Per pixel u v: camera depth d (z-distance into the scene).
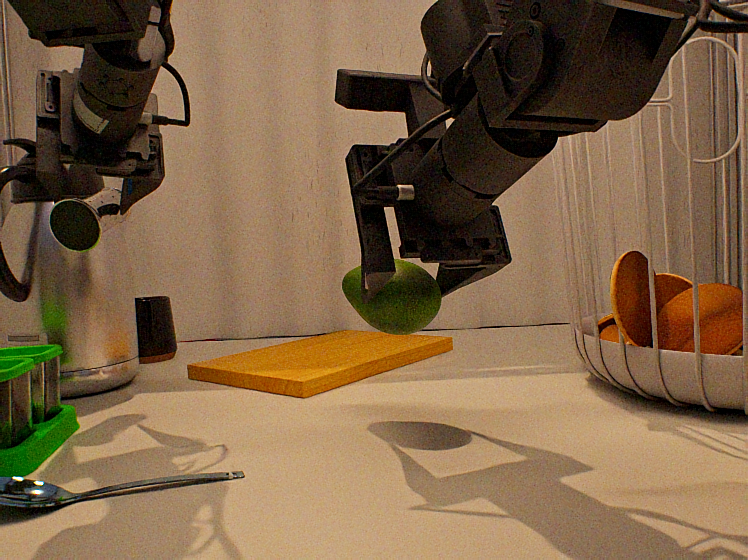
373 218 0.470
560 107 0.320
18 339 0.677
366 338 0.911
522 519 0.356
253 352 0.838
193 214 1.079
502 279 1.086
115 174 0.571
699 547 0.314
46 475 0.459
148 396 0.694
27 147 0.690
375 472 0.440
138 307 0.881
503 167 0.381
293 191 1.072
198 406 0.642
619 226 1.082
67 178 0.697
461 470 0.436
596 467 0.428
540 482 0.408
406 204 0.456
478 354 0.848
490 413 0.570
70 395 0.692
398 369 0.777
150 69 0.486
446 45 0.397
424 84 0.464
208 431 0.554
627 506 0.365
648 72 0.323
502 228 0.501
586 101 0.321
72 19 0.428
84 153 0.549
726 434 0.479
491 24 0.368
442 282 0.546
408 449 0.484
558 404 0.588
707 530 0.331
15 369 0.467
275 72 1.061
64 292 0.677
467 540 0.335
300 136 1.069
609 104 0.329
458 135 0.391
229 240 1.076
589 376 0.692
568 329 1.020
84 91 0.510
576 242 1.072
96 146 0.551
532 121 0.353
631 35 0.313
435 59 0.407
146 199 1.062
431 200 0.437
